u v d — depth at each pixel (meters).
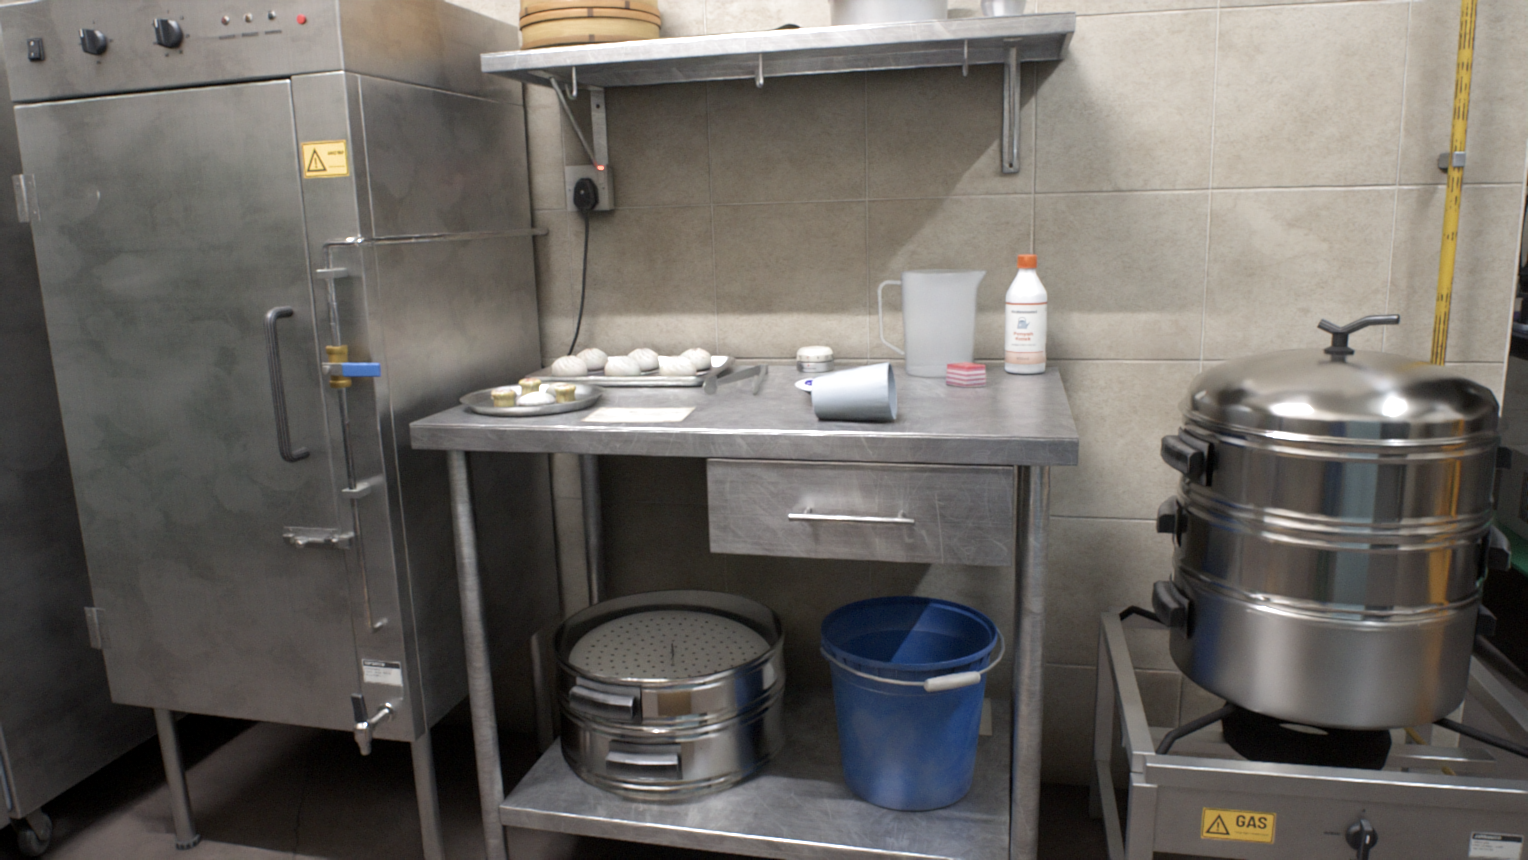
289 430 1.598
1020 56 1.710
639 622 1.985
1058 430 1.354
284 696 1.712
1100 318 1.863
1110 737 1.903
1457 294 1.715
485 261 1.863
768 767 1.789
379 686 1.657
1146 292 1.835
